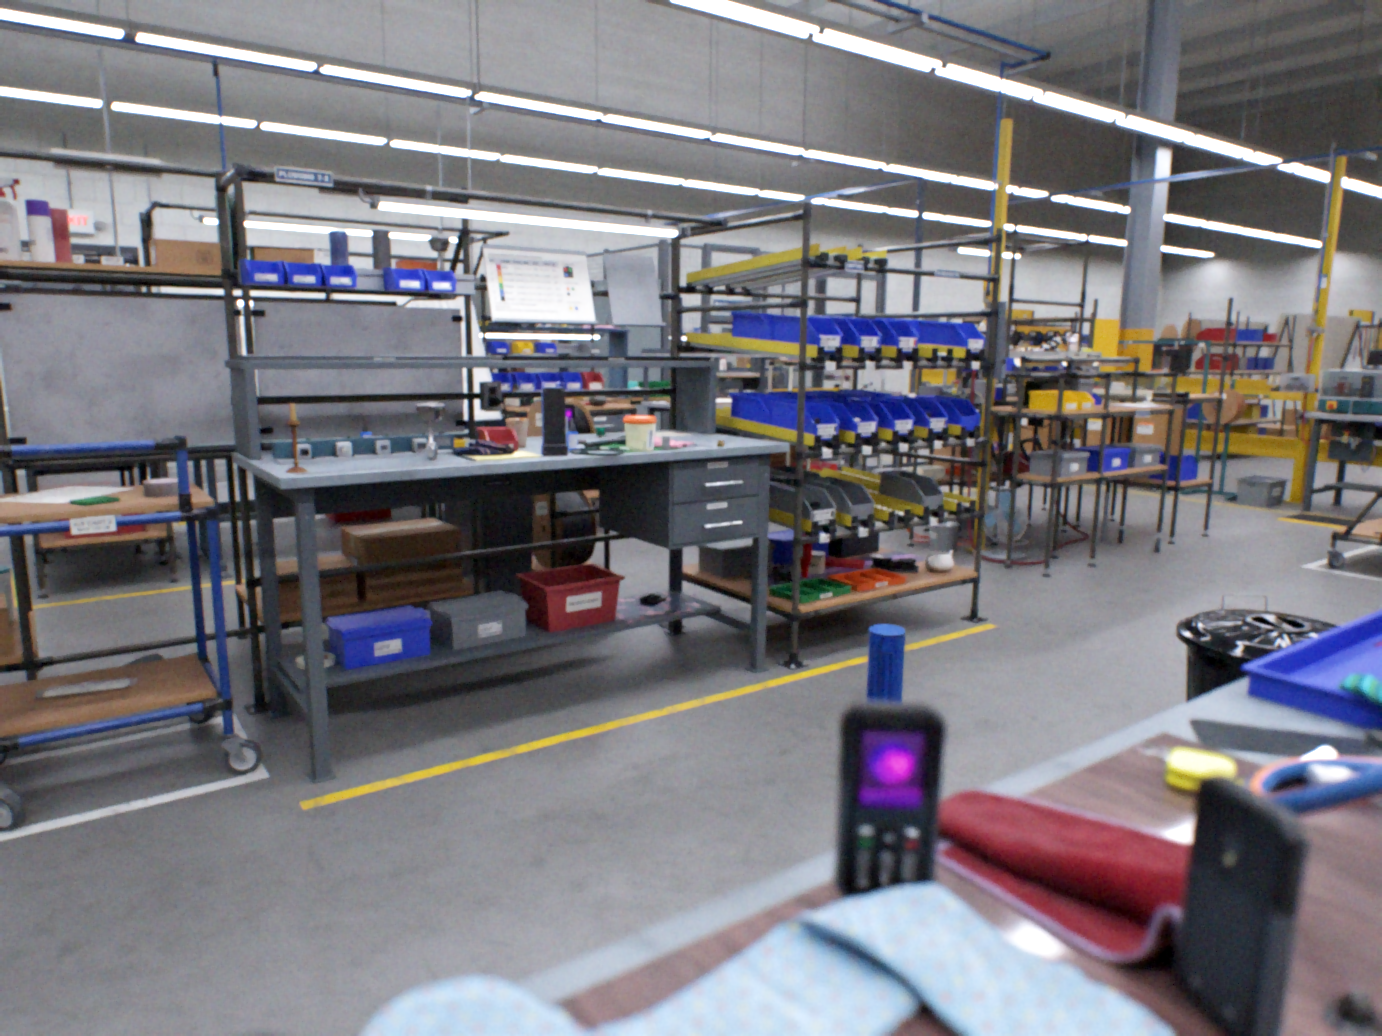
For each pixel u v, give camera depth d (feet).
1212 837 1.541
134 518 8.069
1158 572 17.471
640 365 11.694
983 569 17.585
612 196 39.872
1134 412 17.968
